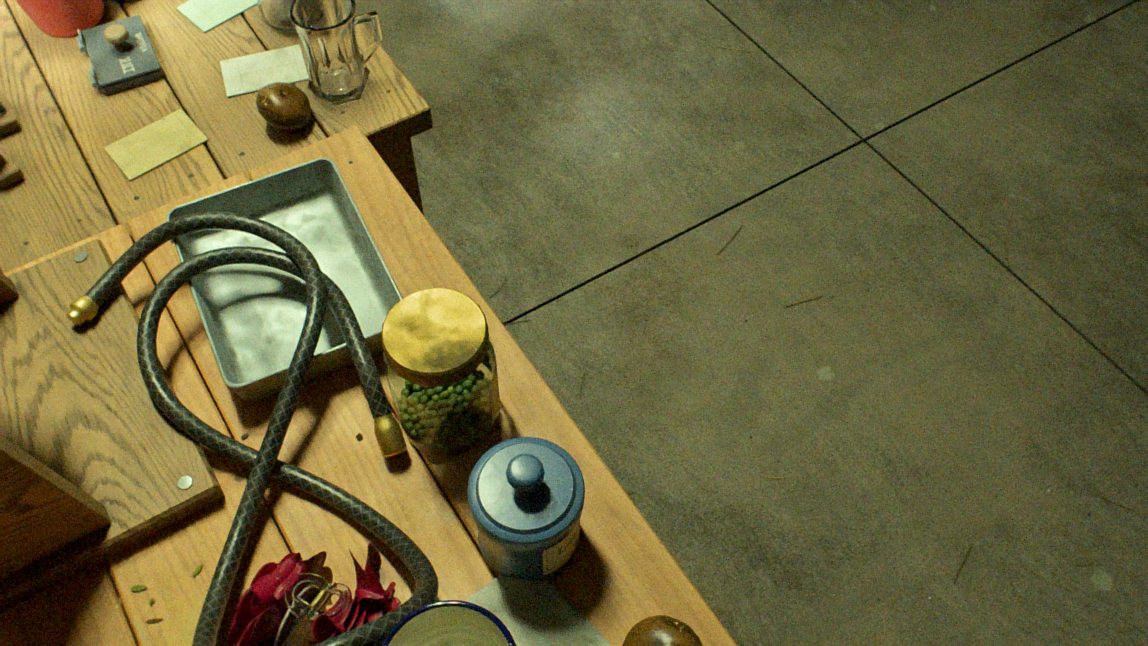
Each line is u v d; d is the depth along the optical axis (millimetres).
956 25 2349
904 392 1787
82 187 1022
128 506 725
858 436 1738
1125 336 1852
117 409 771
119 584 714
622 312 1888
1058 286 1919
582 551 726
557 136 2149
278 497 752
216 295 852
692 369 1816
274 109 1030
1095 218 2014
